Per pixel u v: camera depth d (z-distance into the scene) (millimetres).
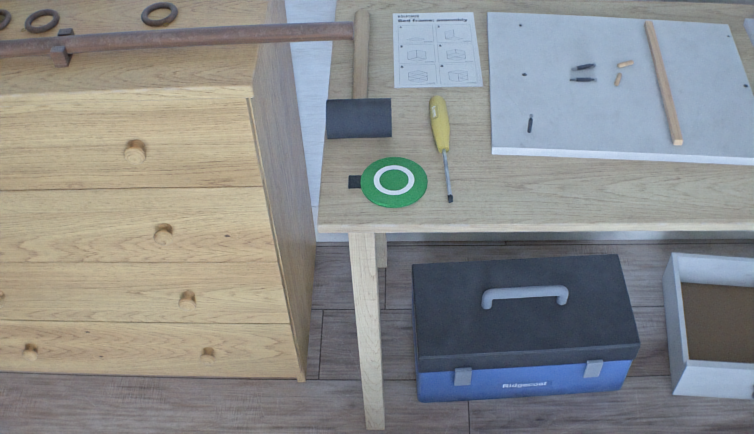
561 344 1702
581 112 1333
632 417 1804
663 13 1527
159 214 1421
